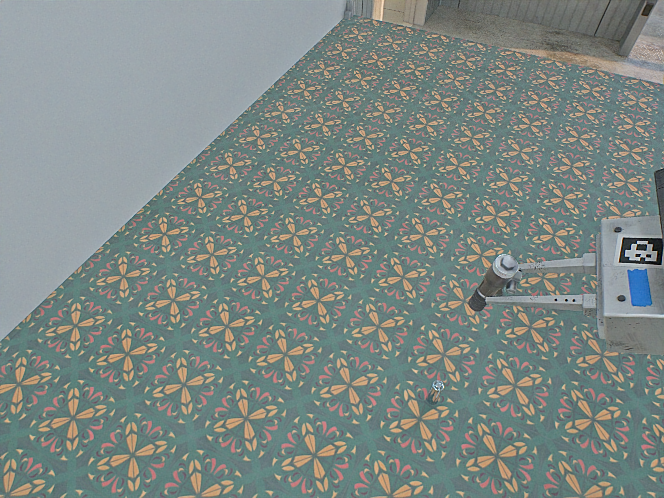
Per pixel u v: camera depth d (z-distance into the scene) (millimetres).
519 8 3303
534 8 3261
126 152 793
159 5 744
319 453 597
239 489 570
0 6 537
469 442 606
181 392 648
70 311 733
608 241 424
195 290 758
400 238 830
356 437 610
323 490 569
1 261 653
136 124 790
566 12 3191
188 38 829
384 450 599
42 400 641
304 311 733
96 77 686
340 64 1212
